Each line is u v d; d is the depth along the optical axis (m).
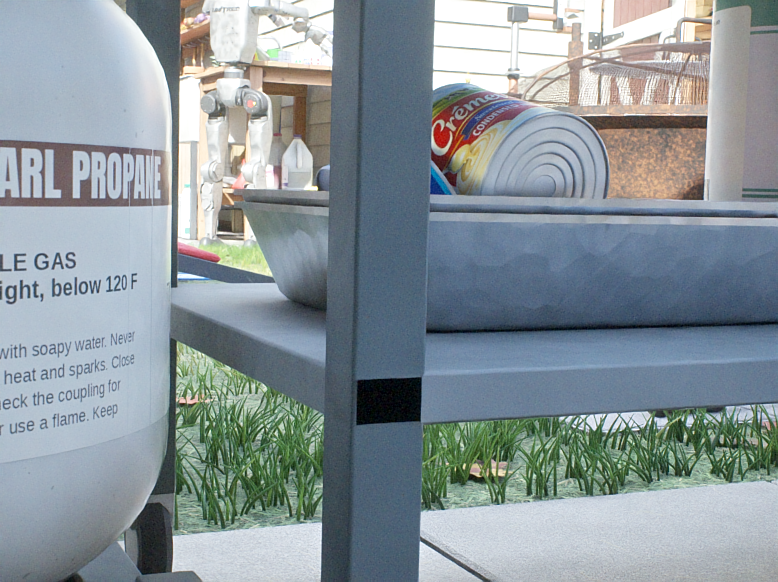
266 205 0.715
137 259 0.555
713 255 0.661
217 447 1.290
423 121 0.477
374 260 0.473
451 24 5.716
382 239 0.474
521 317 0.630
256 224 0.761
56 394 0.510
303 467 1.147
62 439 0.514
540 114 0.601
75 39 0.514
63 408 0.514
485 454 1.320
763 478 1.303
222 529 1.057
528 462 1.253
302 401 0.527
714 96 0.916
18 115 0.486
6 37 0.484
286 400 1.684
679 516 1.129
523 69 5.884
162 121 0.581
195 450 1.367
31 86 0.490
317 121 6.405
